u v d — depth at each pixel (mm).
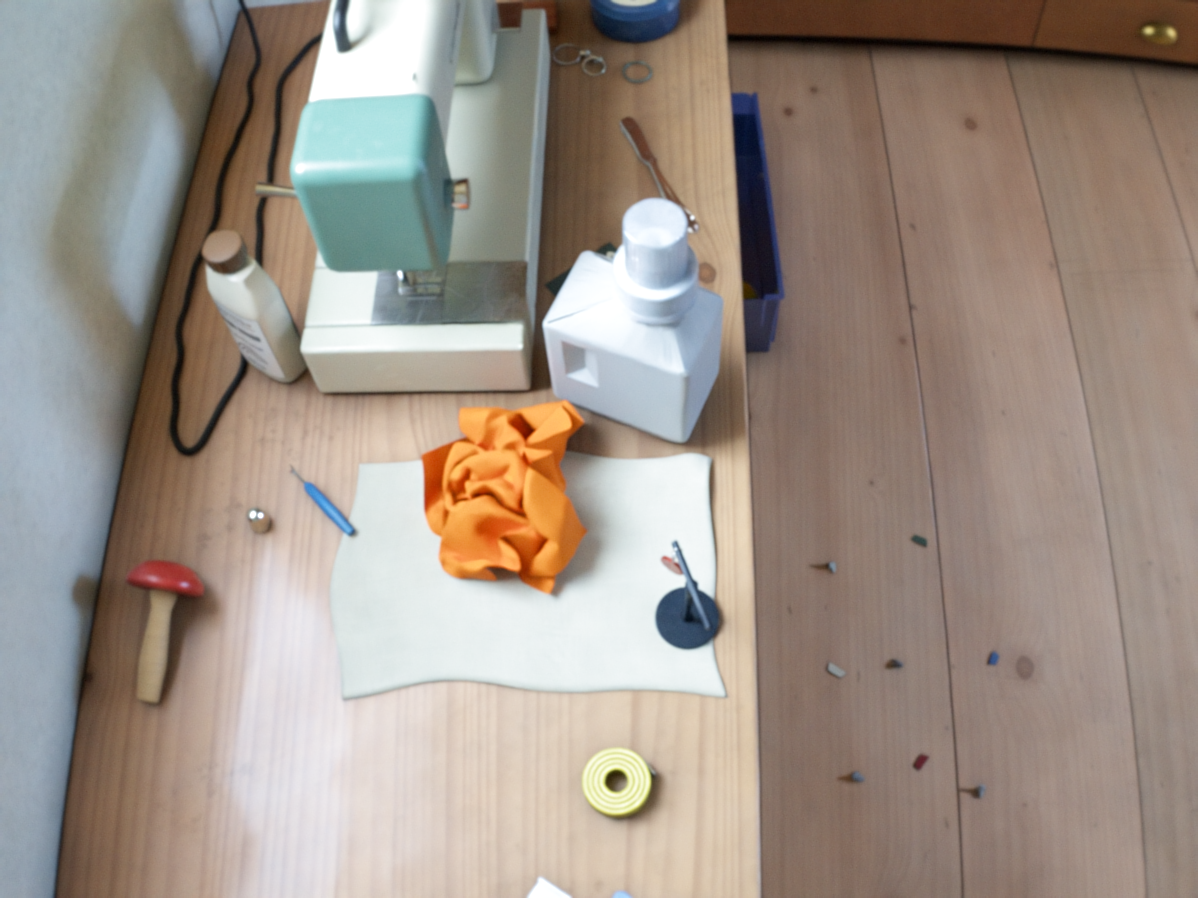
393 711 907
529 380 1010
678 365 878
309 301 992
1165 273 1950
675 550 855
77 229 922
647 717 895
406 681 916
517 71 1099
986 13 2045
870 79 2174
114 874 854
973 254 1981
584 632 927
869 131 2114
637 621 929
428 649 927
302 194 816
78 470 935
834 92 2161
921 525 1764
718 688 901
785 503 1792
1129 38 2056
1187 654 1644
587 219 1108
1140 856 1516
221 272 911
